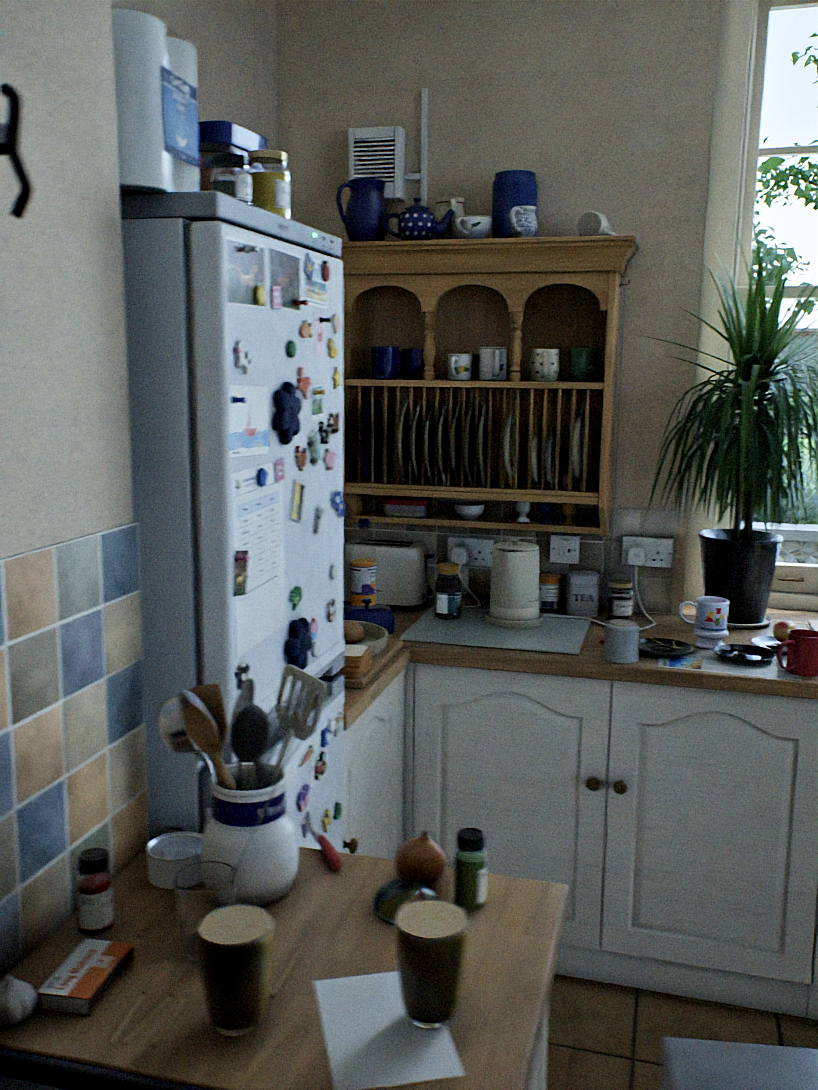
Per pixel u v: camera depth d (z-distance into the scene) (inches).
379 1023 44.95
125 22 54.45
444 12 115.85
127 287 59.15
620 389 115.10
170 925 52.58
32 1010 45.80
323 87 120.79
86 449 53.02
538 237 106.93
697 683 97.09
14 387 47.12
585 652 103.34
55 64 48.98
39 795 50.36
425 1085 41.22
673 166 112.13
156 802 64.38
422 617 115.67
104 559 54.76
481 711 104.11
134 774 59.15
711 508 122.63
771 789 97.67
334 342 76.47
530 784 104.00
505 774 104.54
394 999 46.63
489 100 116.08
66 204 50.30
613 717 100.58
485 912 54.06
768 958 100.45
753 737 97.34
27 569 48.33
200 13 102.97
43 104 48.22
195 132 60.86
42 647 49.79
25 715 48.83
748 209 120.34
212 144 65.88
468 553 123.84
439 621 113.94
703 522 123.14
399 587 119.60
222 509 59.89
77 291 51.54
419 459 118.95
